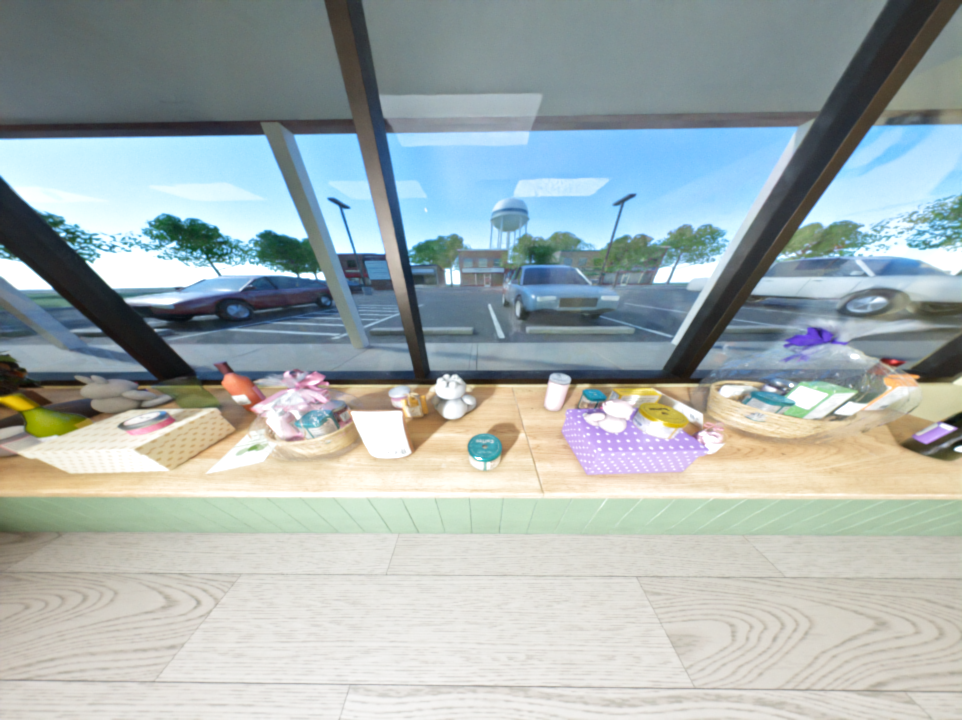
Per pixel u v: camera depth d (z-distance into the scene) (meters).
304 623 0.515
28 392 0.832
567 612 0.529
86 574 0.606
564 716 0.402
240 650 0.478
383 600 0.551
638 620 0.515
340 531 0.689
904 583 0.574
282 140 1.631
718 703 0.414
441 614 0.527
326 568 0.614
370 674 0.447
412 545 0.666
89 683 0.440
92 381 0.745
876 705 0.410
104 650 0.479
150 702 0.419
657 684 0.434
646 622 0.512
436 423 0.733
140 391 0.803
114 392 0.757
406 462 0.575
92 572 0.610
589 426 0.558
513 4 0.949
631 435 0.524
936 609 0.529
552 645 0.481
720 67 1.237
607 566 0.614
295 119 1.603
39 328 2.579
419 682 0.438
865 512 0.577
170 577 0.598
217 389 0.983
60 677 0.447
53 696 0.426
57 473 0.550
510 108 1.518
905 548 0.649
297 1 0.933
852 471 0.537
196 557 0.641
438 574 0.600
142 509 0.597
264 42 1.090
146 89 1.347
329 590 0.570
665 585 0.574
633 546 0.659
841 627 0.503
